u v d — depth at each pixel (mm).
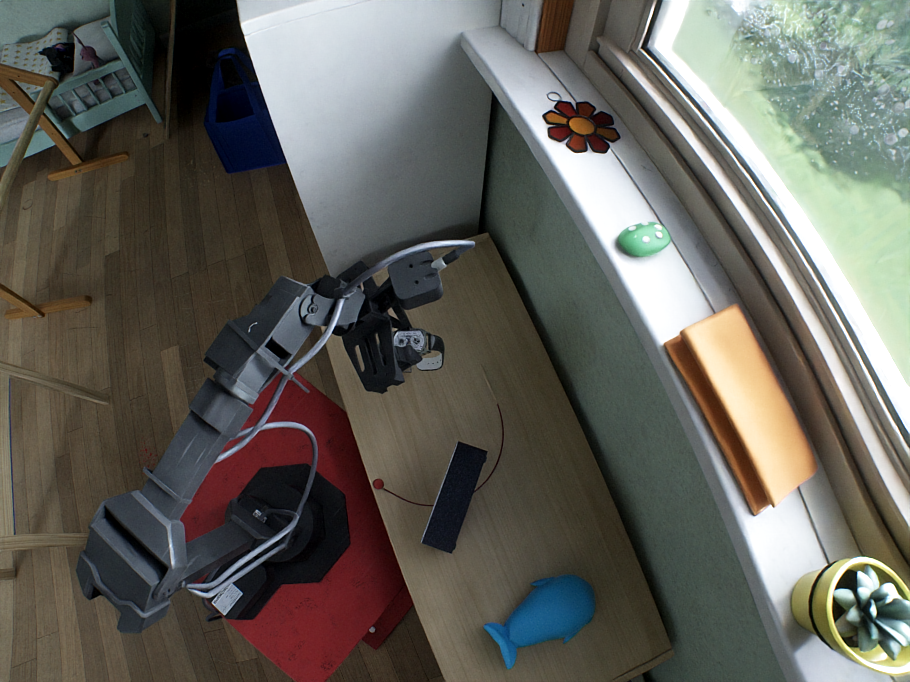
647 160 466
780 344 374
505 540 716
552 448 770
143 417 1626
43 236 1939
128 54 1814
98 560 375
